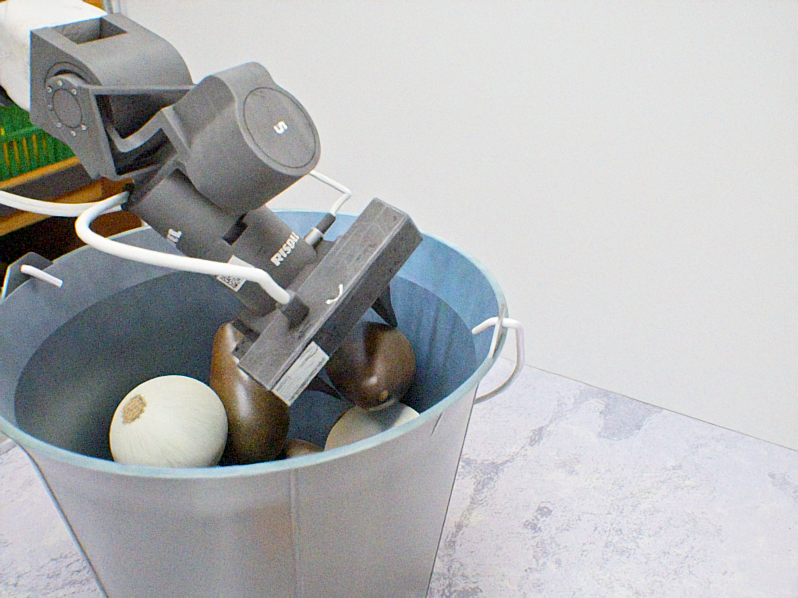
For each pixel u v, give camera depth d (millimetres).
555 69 744
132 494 412
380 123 870
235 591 460
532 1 730
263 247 511
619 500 715
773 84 655
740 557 660
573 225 798
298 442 681
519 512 703
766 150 678
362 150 898
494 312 528
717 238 729
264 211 519
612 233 780
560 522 692
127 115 478
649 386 828
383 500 456
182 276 651
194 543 433
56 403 564
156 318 646
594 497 718
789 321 726
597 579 640
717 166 703
